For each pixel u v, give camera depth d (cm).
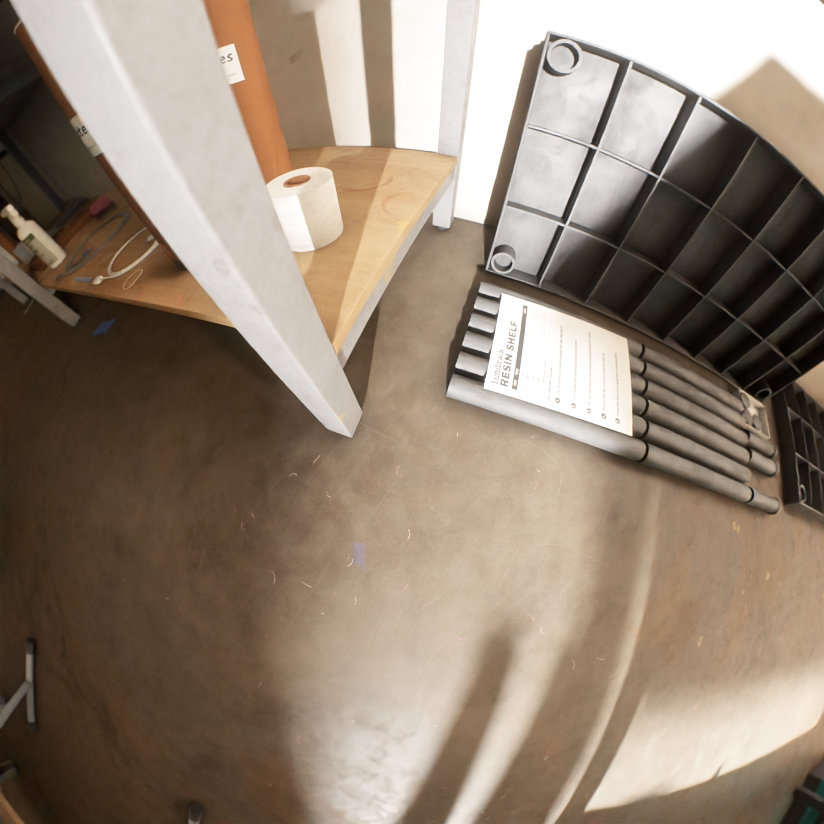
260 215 10.9
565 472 40.9
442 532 38.2
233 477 40.4
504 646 32.2
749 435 39.0
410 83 33.2
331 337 25.4
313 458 41.7
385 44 25.8
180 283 29.4
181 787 17.4
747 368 44.0
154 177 6.0
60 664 22.6
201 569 35.1
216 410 44.3
